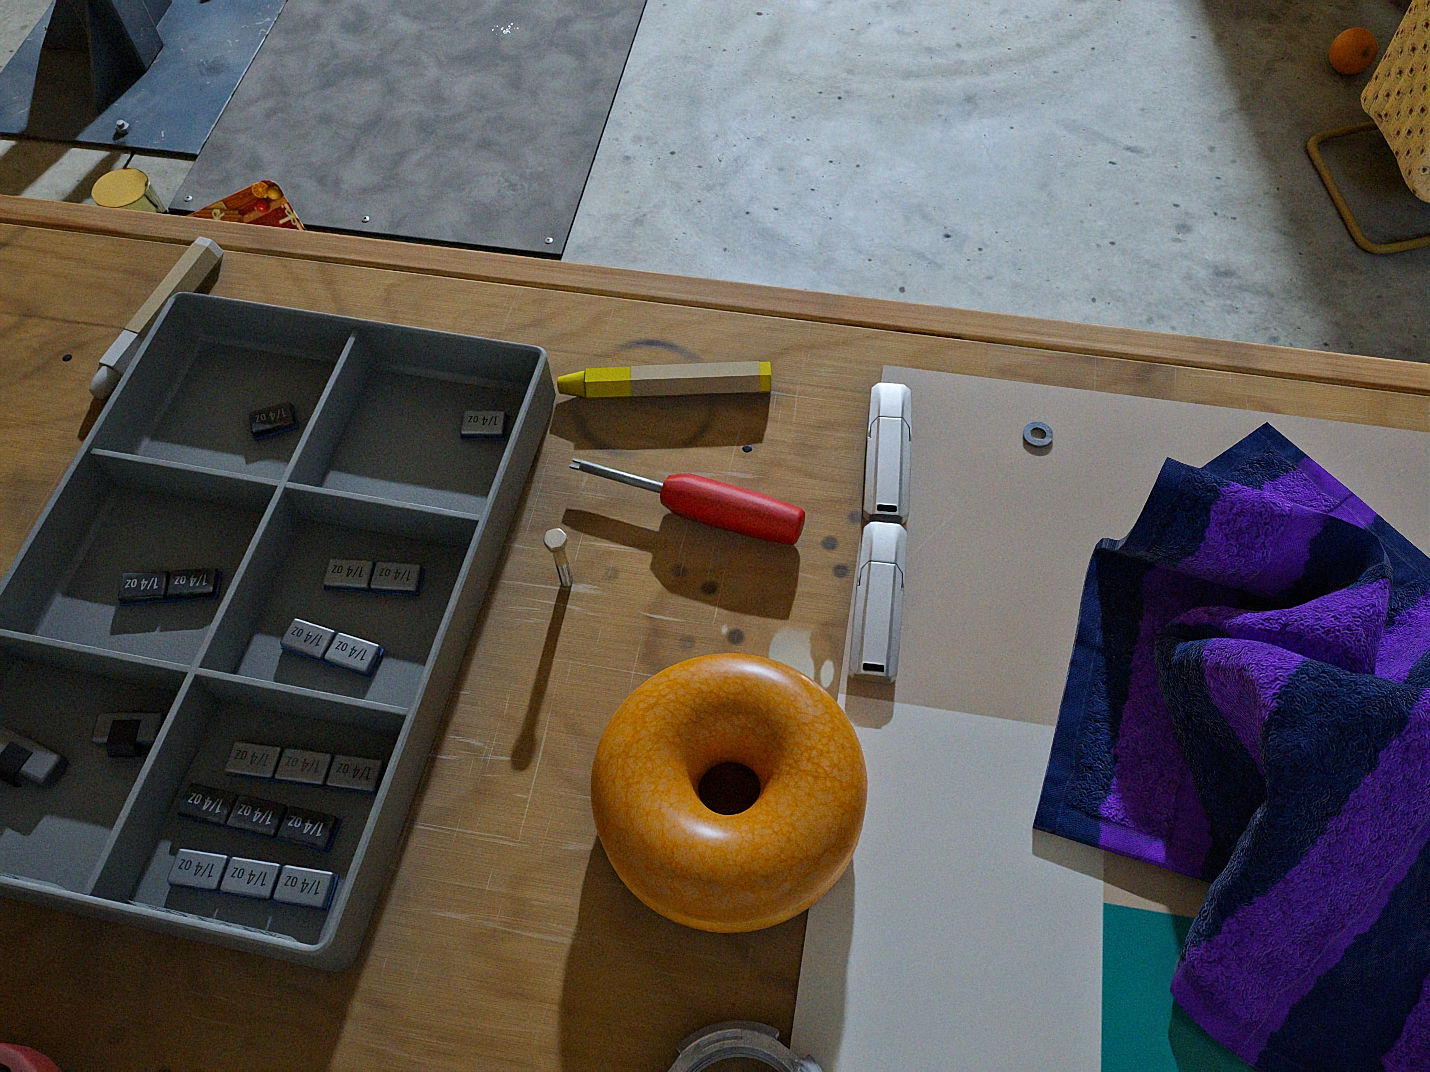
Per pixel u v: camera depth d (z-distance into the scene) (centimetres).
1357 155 184.1
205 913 40.5
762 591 46.8
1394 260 172.8
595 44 199.8
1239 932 37.1
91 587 47.1
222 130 190.5
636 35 202.1
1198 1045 38.0
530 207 180.4
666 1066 38.1
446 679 43.8
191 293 51.4
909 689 44.5
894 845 41.5
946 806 42.1
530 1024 38.8
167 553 47.9
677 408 51.5
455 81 195.6
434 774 43.2
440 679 43.2
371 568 46.7
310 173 185.0
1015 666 44.9
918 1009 38.7
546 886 41.1
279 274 56.0
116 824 39.7
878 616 45.1
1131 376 52.0
